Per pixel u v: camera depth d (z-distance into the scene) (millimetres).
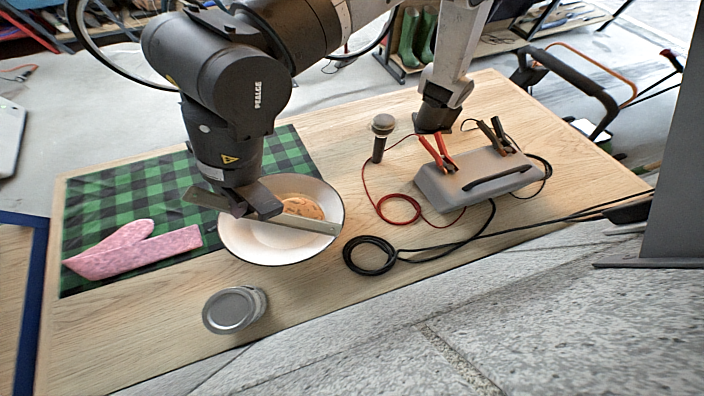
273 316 393
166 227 471
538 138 563
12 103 1764
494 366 102
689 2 2490
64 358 371
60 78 2074
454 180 418
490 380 97
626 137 1644
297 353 223
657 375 71
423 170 437
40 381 357
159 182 522
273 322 389
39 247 471
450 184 414
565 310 130
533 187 500
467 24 291
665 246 141
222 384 206
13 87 2028
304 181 477
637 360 79
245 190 236
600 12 2177
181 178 526
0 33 2068
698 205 121
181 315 396
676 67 1315
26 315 407
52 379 358
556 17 2133
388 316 247
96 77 2072
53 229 475
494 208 454
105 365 365
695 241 128
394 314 246
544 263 248
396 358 140
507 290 198
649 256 151
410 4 1599
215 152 186
